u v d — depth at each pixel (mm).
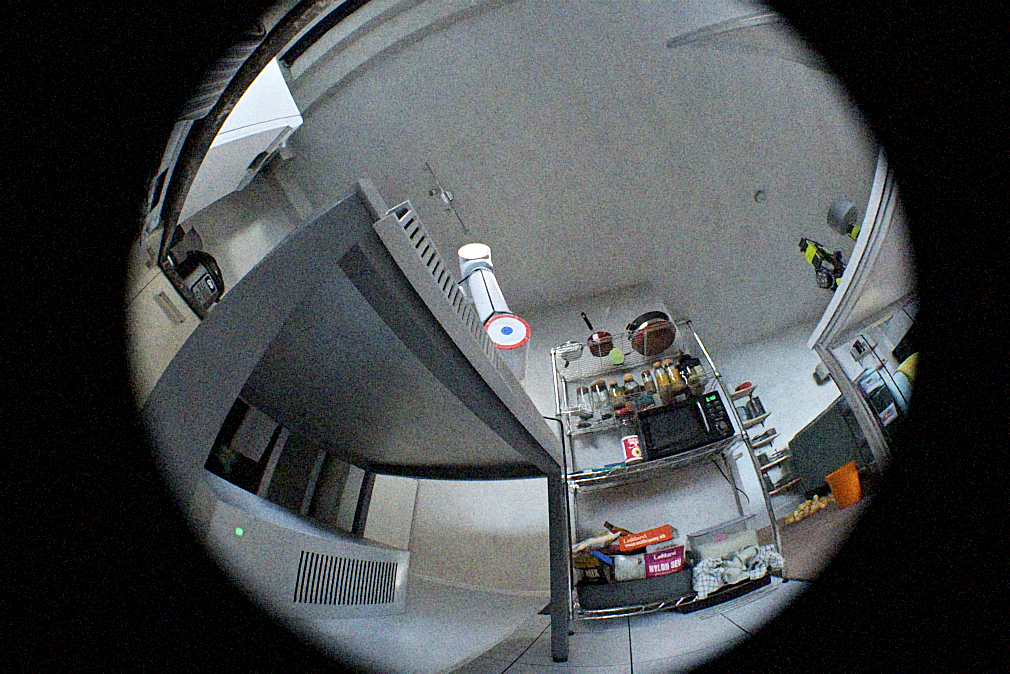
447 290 308
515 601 464
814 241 683
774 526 492
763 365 2603
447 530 1231
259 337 114
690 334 2770
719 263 2087
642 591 553
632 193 1721
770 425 2067
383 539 1012
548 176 1669
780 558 364
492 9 875
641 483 1148
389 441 744
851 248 1689
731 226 1814
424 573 1025
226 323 92
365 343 396
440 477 906
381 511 1102
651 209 1795
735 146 1344
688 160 1495
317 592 176
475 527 1218
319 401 580
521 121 1409
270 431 762
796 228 1705
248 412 682
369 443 791
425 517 1321
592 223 1907
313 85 955
